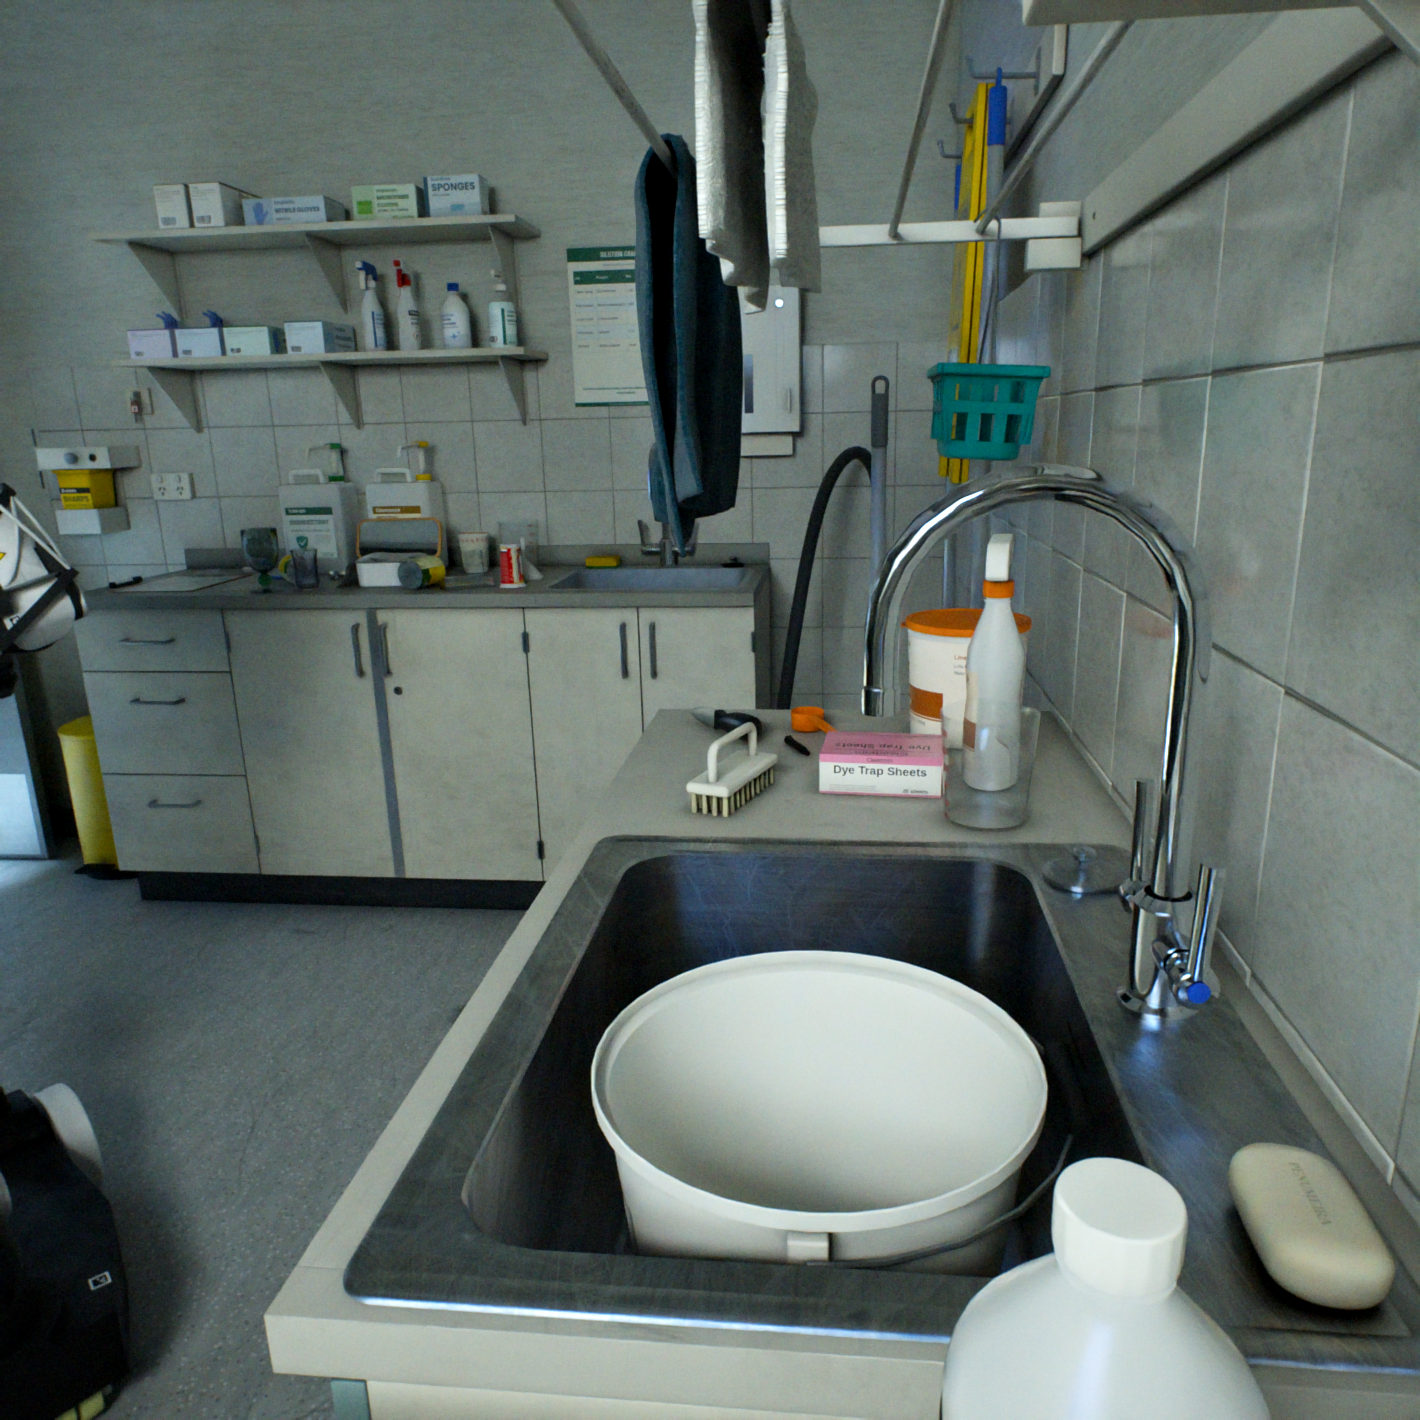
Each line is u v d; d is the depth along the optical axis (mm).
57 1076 2237
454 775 2802
